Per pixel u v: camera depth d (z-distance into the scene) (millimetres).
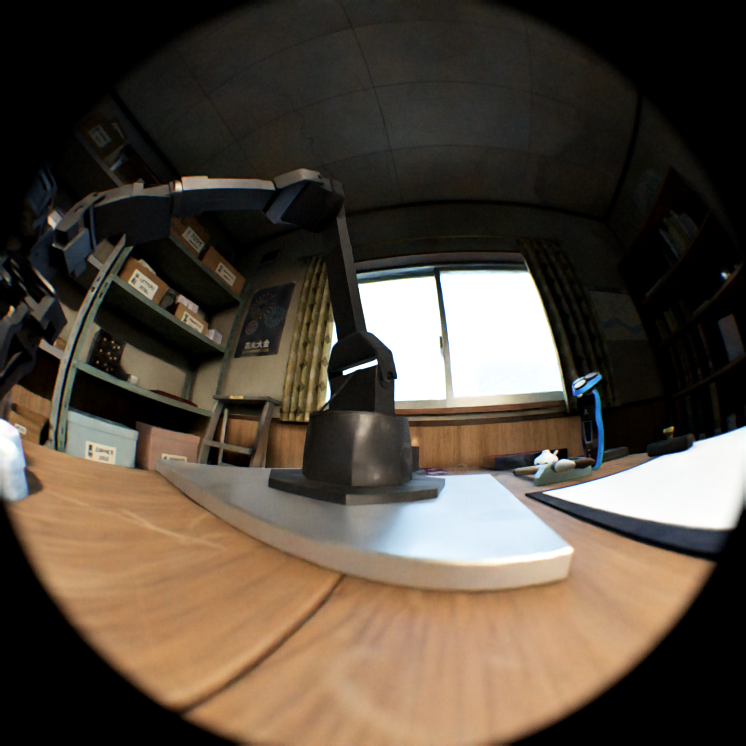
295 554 85
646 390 611
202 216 1222
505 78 334
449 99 588
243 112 592
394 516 129
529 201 1136
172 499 110
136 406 858
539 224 1089
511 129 664
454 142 869
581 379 299
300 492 171
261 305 1354
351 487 190
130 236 120
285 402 998
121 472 108
